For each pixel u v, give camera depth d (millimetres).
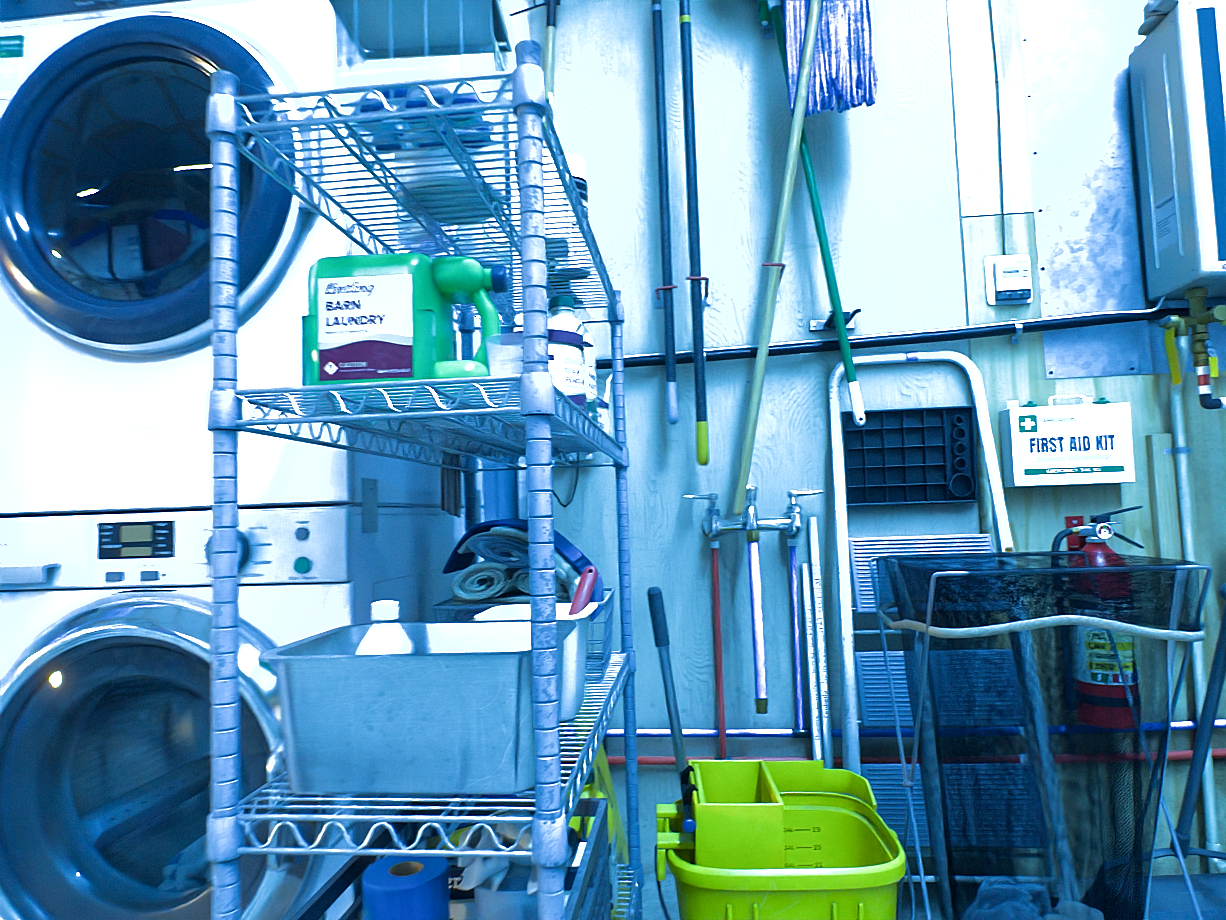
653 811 2027
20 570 1231
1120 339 1975
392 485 1397
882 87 2078
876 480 2001
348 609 1207
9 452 1282
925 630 1302
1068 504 1965
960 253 2031
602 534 2084
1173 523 1909
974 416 1955
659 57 2065
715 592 2011
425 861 1036
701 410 1934
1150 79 1904
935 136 2056
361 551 1256
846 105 1912
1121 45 2018
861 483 2005
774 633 2022
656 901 1872
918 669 1481
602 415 1579
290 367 1240
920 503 1970
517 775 807
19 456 1280
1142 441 1956
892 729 1949
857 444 2005
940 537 1916
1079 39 2031
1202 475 1936
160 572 1239
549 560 753
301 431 1231
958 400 2009
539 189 777
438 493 1648
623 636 1623
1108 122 2010
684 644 2044
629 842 1597
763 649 1826
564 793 805
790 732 1969
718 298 2090
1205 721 1526
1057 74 2031
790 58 1911
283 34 1276
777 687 2013
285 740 831
